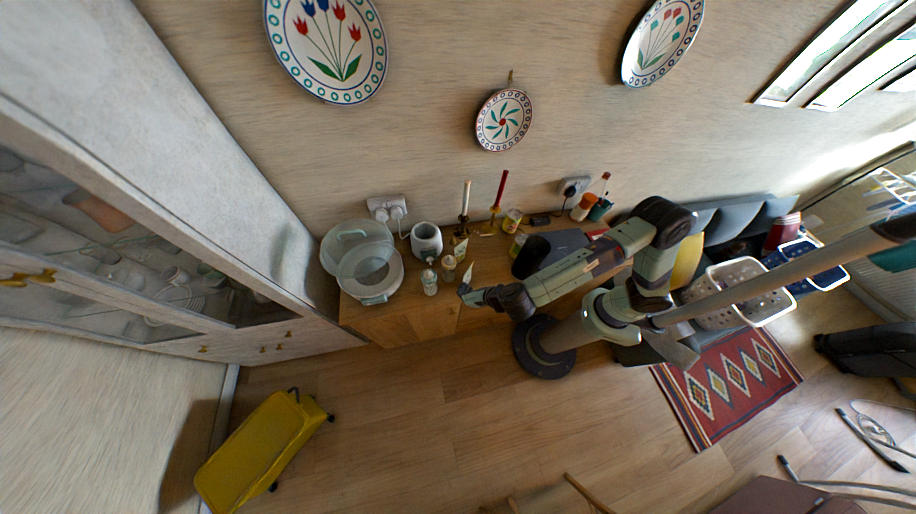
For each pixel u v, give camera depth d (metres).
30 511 0.491
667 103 0.736
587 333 0.945
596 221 1.128
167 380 0.901
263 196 0.619
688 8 0.477
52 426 0.540
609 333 0.809
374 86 0.502
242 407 1.198
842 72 0.744
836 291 1.940
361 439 1.167
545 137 0.761
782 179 1.520
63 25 0.224
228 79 0.429
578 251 0.480
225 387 1.186
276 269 0.628
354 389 1.305
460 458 1.147
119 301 0.478
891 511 1.006
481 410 1.284
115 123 0.272
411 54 0.483
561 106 0.673
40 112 0.201
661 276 0.551
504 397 1.330
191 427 0.952
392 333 1.049
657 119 0.790
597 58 0.569
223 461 0.808
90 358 0.654
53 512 0.515
